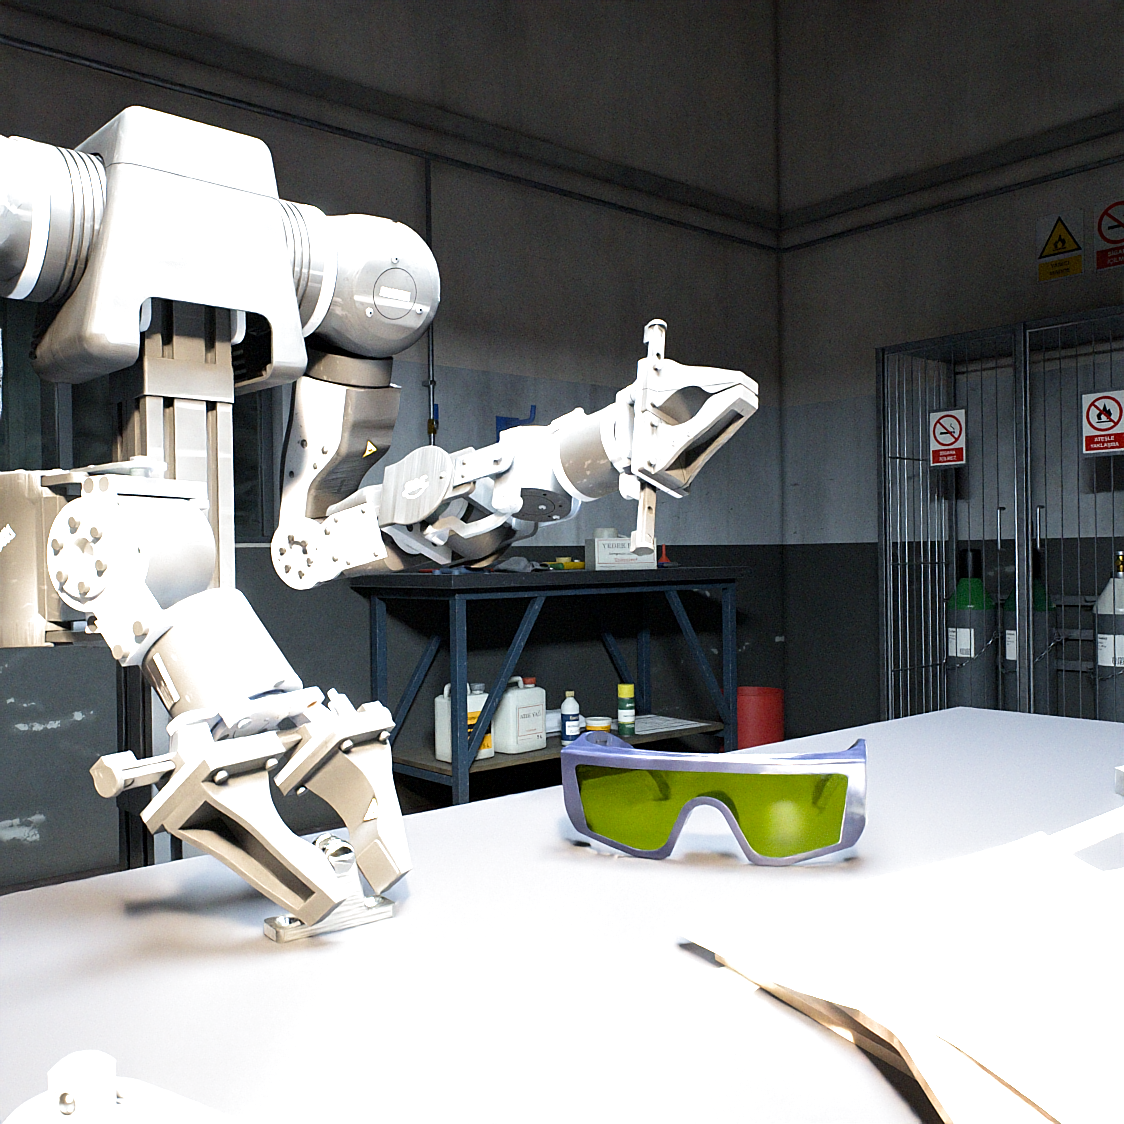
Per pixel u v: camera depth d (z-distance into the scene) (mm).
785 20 5601
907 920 434
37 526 542
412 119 4132
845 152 5340
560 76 4682
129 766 420
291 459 886
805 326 5536
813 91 5477
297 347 757
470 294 4364
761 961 398
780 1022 365
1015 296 4702
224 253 721
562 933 455
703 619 5260
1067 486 4545
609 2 4874
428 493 808
